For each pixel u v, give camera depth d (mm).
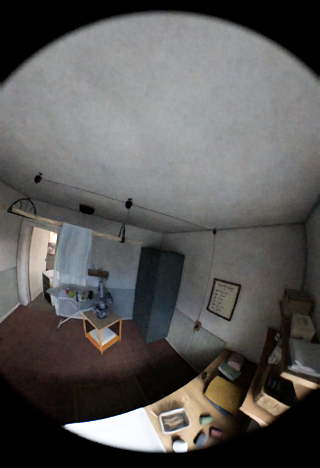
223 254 1247
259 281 738
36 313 728
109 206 1222
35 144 170
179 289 1774
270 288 605
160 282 1589
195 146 305
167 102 154
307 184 167
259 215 670
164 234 2737
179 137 280
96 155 381
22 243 870
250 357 366
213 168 395
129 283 2219
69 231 503
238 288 911
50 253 2568
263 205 518
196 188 594
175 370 747
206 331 1000
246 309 735
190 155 357
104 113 174
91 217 1858
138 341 1374
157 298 1536
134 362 834
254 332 521
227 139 230
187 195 703
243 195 511
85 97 96
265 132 134
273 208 493
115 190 774
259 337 444
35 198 1062
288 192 293
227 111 136
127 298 2139
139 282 2147
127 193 812
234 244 1139
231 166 344
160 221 1599
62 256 463
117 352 955
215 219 1054
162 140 304
